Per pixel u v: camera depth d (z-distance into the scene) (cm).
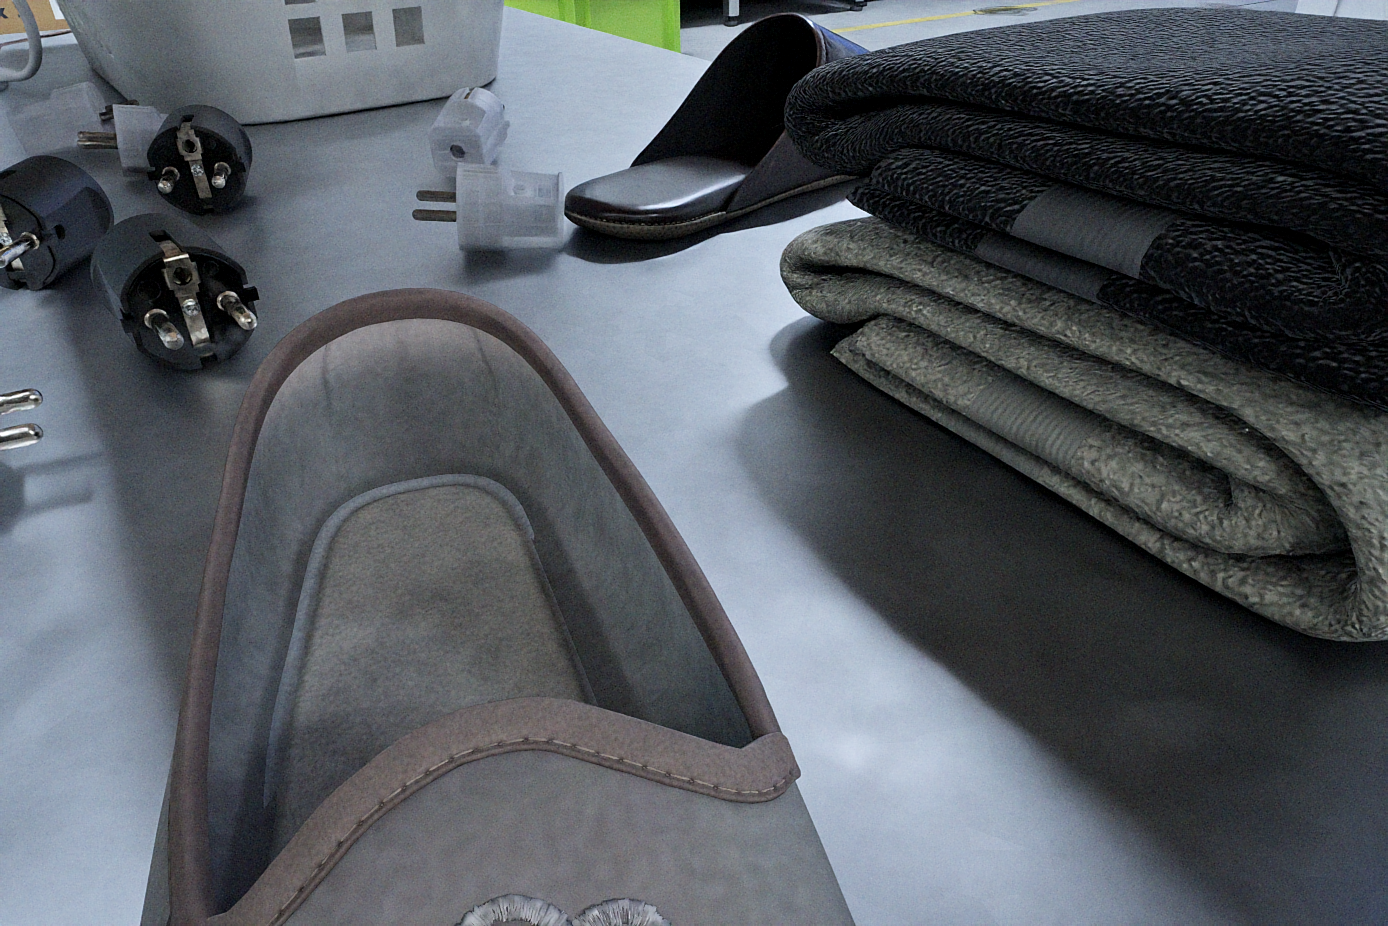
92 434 30.1
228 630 18.1
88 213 41.2
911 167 27.1
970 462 28.1
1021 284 26.7
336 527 23.1
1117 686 20.6
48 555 24.9
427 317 22.7
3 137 61.7
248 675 18.4
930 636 22.0
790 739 19.5
